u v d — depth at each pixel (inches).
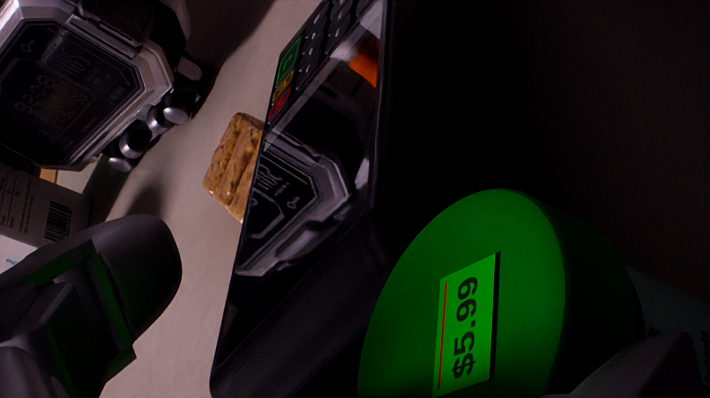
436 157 11.49
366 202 10.49
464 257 8.66
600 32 13.04
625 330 7.83
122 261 8.76
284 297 11.15
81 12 20.56
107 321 8.65
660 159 11.52
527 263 8.00
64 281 8.60
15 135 24.74
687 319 8.63
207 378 18.75
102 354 8.76
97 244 8.72
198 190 21.86
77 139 24.38
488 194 8.67
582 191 12.40
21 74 22.70
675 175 11.26
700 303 9.14
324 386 10.76
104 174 27.43
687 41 11.74
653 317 8.31
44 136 24.54
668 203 11.22
